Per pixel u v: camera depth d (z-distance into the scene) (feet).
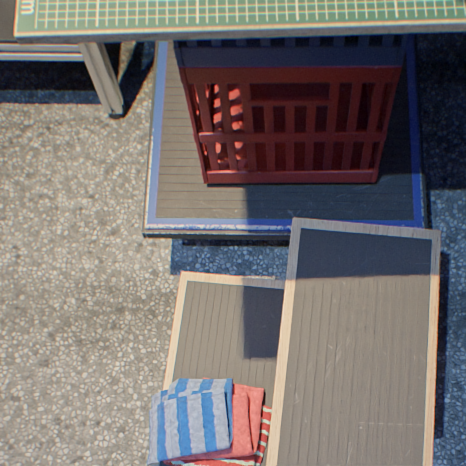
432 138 4.944
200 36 1.945
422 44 5.177
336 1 1.954
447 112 5.008
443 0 1.959
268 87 4.249
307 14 1.940
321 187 4.113
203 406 3.465
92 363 4.441
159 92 4.301
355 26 1.936
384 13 1.944
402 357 2.945
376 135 3.622
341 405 2.882
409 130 4.232
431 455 2.833
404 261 3.069
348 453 2.825
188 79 3.193
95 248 4.673
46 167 4.847
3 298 4.563
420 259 3.073
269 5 1.948
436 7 1.951
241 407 3.505
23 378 4.408
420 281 3.043
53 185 4.807
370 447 2.833
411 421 2.866
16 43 4.243
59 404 4.362
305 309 3.003
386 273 3.052
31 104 4.994
